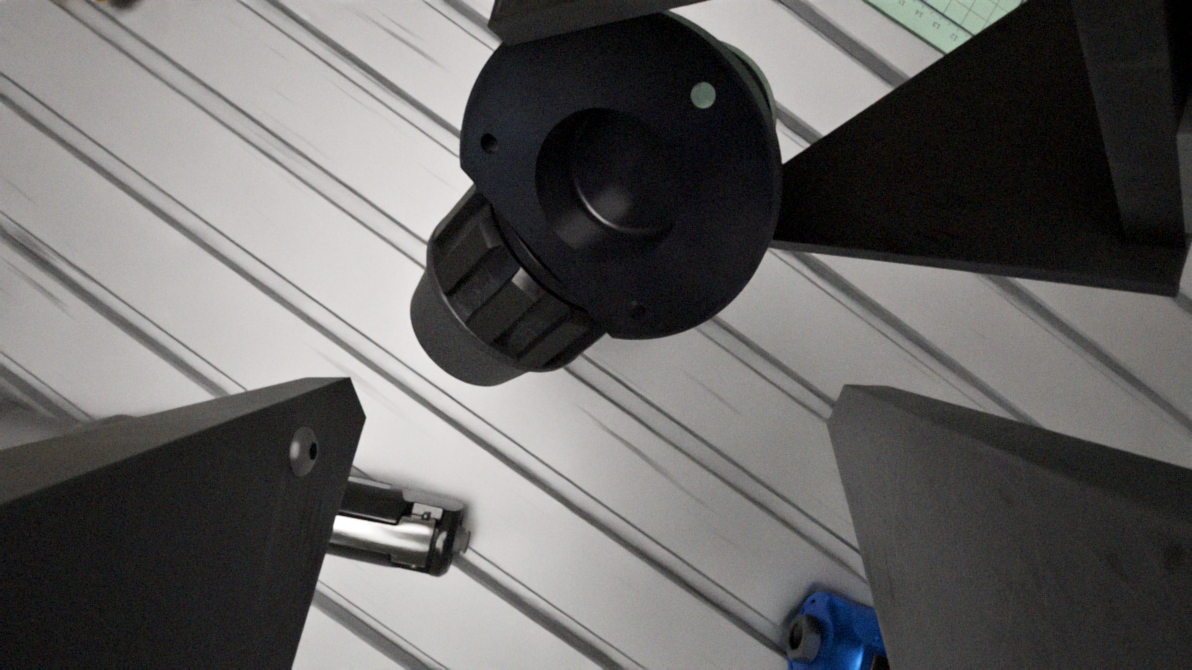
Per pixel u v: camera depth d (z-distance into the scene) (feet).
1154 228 0.289
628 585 0.969
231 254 0.987
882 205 0.404
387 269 0.962
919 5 1.018
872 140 0.426
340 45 0.969
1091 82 0.227
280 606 0.249
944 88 0.405
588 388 0.975
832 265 1.004
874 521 0.282
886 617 0.268
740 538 0.981
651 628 0.969
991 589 0.196
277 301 0.952
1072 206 0.332
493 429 1.003
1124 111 0.233
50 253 0.970
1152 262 0.300
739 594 0.979
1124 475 0.165
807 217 0.437
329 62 1.006
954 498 0.219
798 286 1.000
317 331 0.953
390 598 0.947
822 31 1.051
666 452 0.979
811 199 0.441
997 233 0.352
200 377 0.959
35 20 0.942
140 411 0.934
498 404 0.966
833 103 1.013
